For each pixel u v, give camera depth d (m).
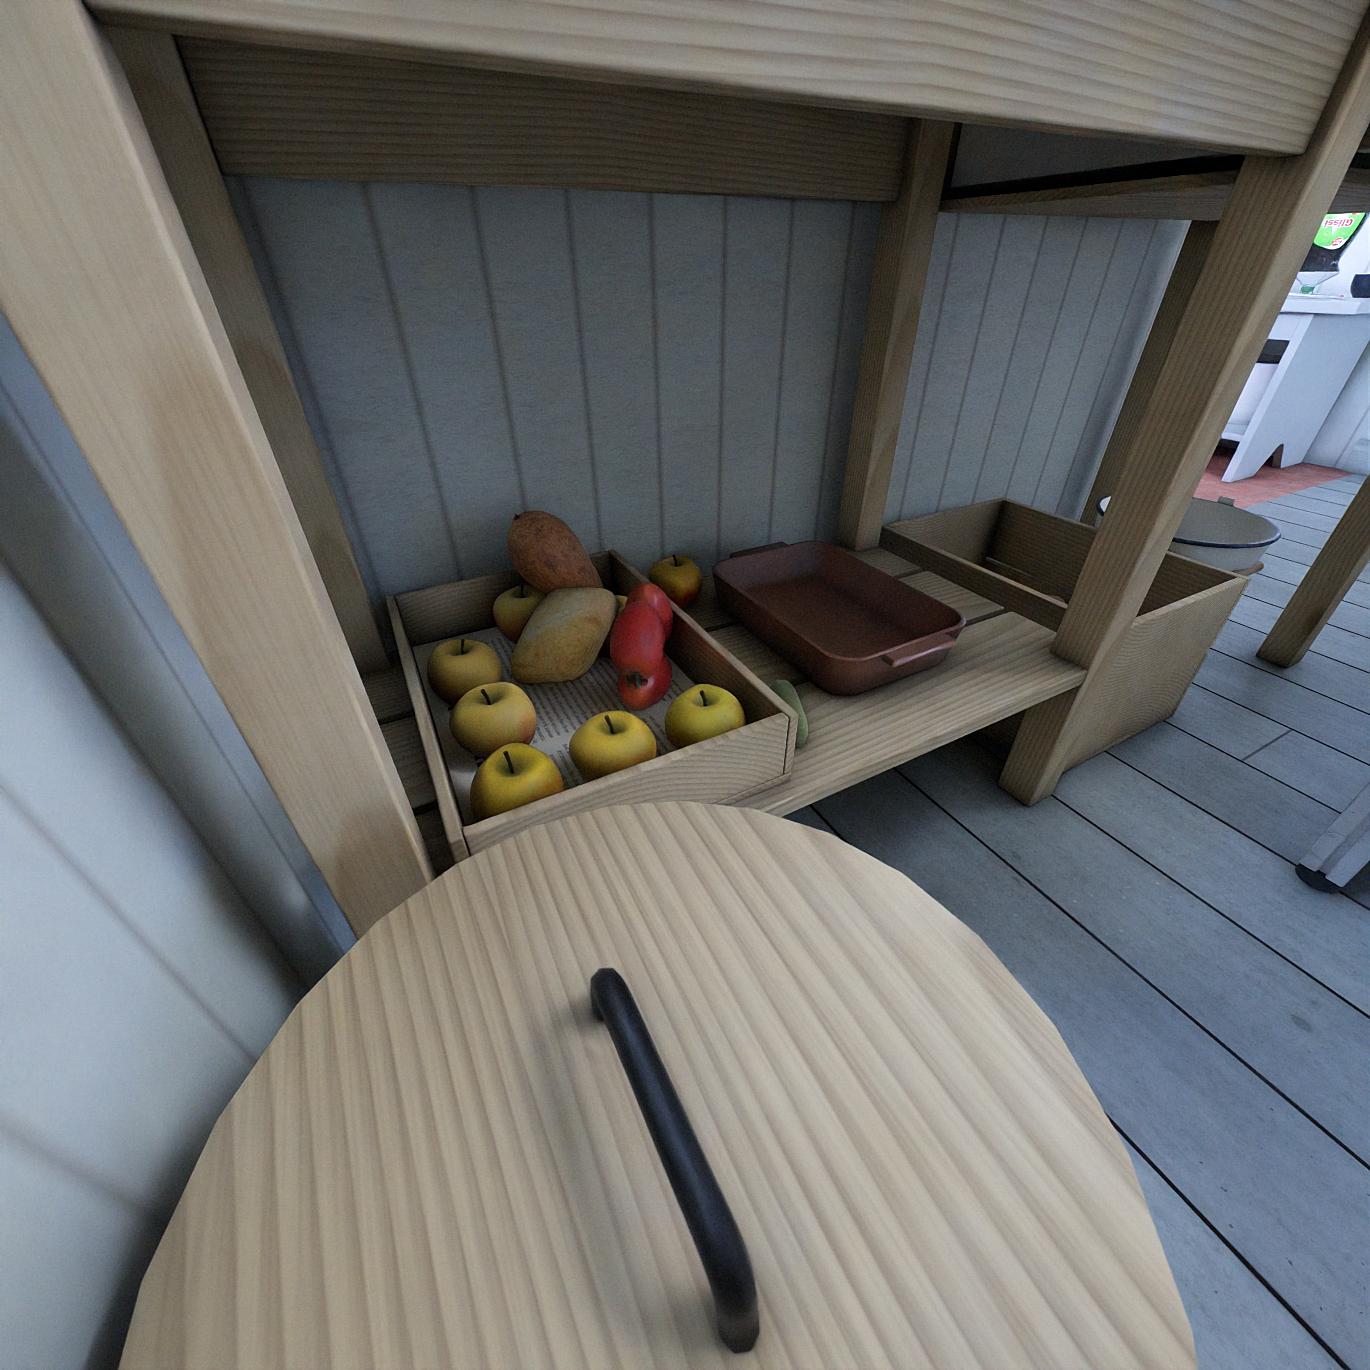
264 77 0.442
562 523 0.680
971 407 1.030
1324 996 0.591
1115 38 0.314
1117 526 0.605
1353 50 0.398
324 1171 0.197
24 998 0.193
